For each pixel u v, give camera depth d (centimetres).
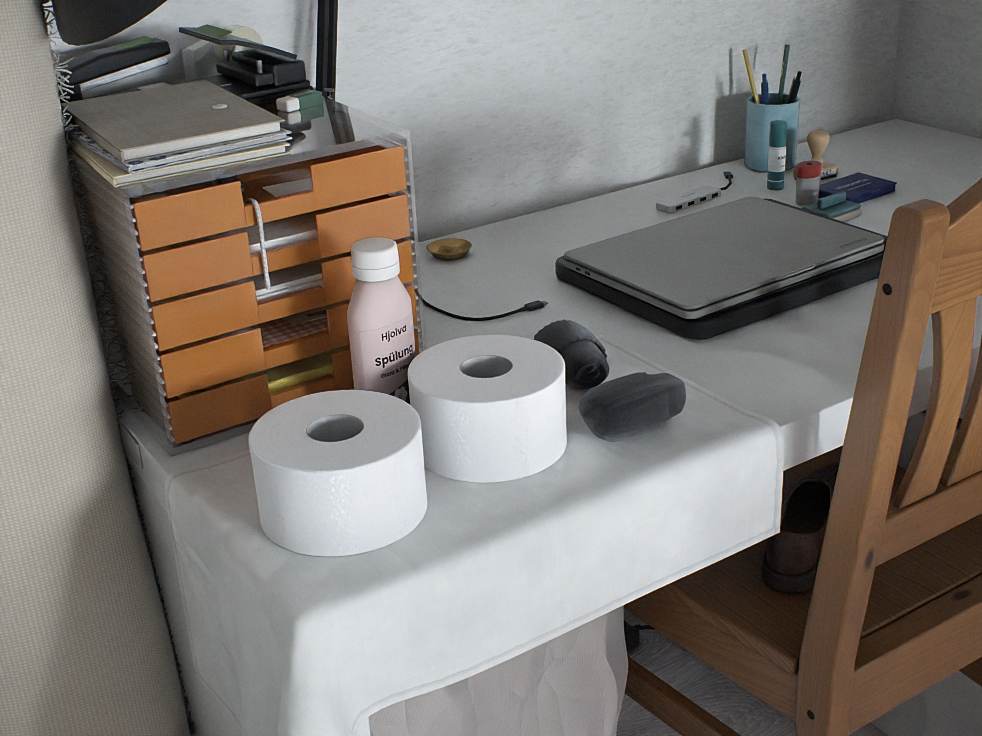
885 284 104.1
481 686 124.0
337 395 107.9
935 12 198.2
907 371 107.0
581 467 110.5
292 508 98.5
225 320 113.8
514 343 115.9
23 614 114.2
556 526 103.2
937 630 132.5
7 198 107.3
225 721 120.3
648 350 131.8
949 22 196.6
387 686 99.4
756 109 182.1
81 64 127.5
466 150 166.9
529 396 106.4
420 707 121.3
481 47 162.8
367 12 152.3
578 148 177.1
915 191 174.4
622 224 167.6
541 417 108.1
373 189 117.6
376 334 111.4
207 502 107.6
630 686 154.9
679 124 186.0
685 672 196.2
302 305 117.6
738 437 113.6
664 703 150.1
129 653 121.3
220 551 102.6
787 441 116.9
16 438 110.6
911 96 206.5
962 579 139.2
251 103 117.9
